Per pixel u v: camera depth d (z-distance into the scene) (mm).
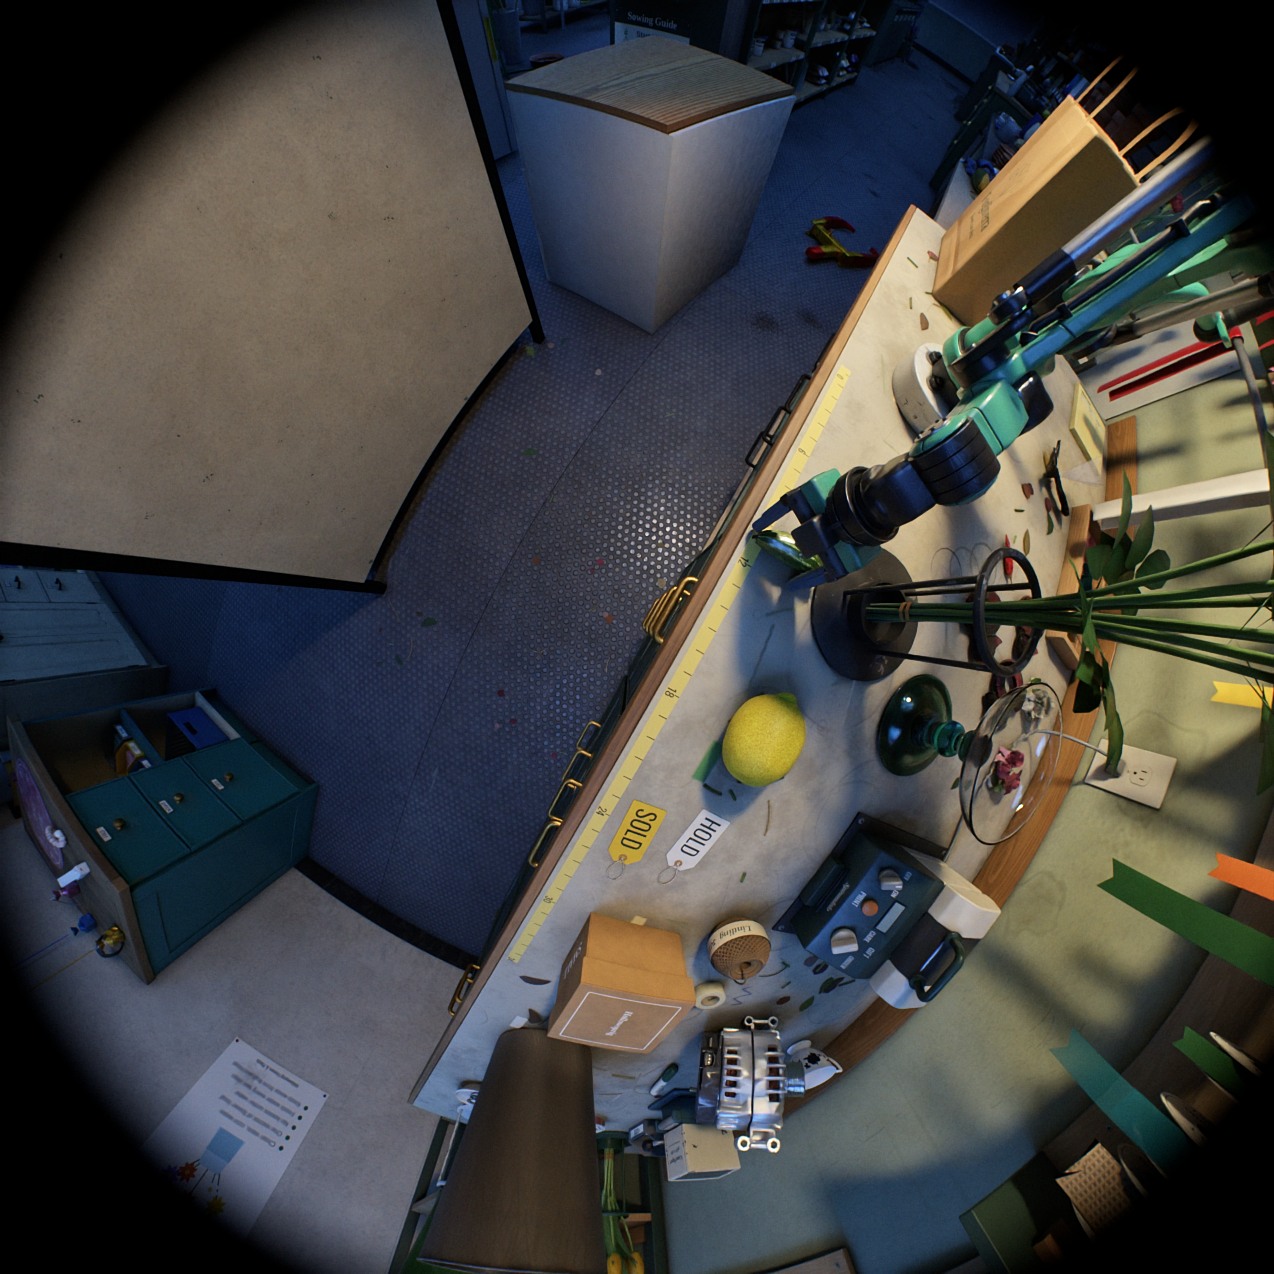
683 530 1209
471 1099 310
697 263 934
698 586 323
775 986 373
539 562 1160
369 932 1000
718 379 1184
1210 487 142
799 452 323
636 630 1213
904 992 241
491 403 1092
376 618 1095
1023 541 373
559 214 712
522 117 387
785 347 1204
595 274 940
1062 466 383
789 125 1082
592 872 327
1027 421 128
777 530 305
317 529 673
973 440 116
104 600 740
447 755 1160
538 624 1173
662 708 324
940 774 374
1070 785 342
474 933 1214
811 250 1111
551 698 1194
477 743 1172
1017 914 313
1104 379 415
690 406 1180
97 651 570
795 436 322
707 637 324
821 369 321
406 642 1117
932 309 334
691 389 1175
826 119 1099
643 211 620
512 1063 271
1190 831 153
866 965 277
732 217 810
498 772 1188
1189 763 184
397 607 1104
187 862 443
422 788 1154
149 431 200
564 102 339
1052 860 312
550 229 787
